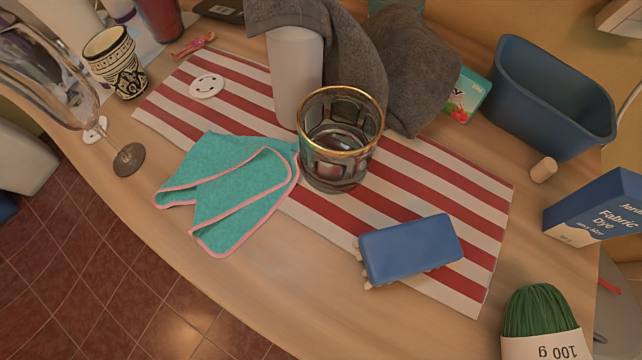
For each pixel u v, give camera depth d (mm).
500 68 307
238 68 417
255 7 209
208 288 276
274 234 304
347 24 239
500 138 367
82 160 347
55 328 964
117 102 397
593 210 223
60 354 919
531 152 358
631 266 633
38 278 1061
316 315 267
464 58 444
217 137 336
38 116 394
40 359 911
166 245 296
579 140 287
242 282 281
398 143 355
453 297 272
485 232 302
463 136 366
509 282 278
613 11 280
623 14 275
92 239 1174
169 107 383
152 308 1051
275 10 206
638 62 328
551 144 328
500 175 340
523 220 312
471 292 272
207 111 378
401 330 260
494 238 298
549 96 382
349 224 307
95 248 1154
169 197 319
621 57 333
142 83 393
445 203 319
